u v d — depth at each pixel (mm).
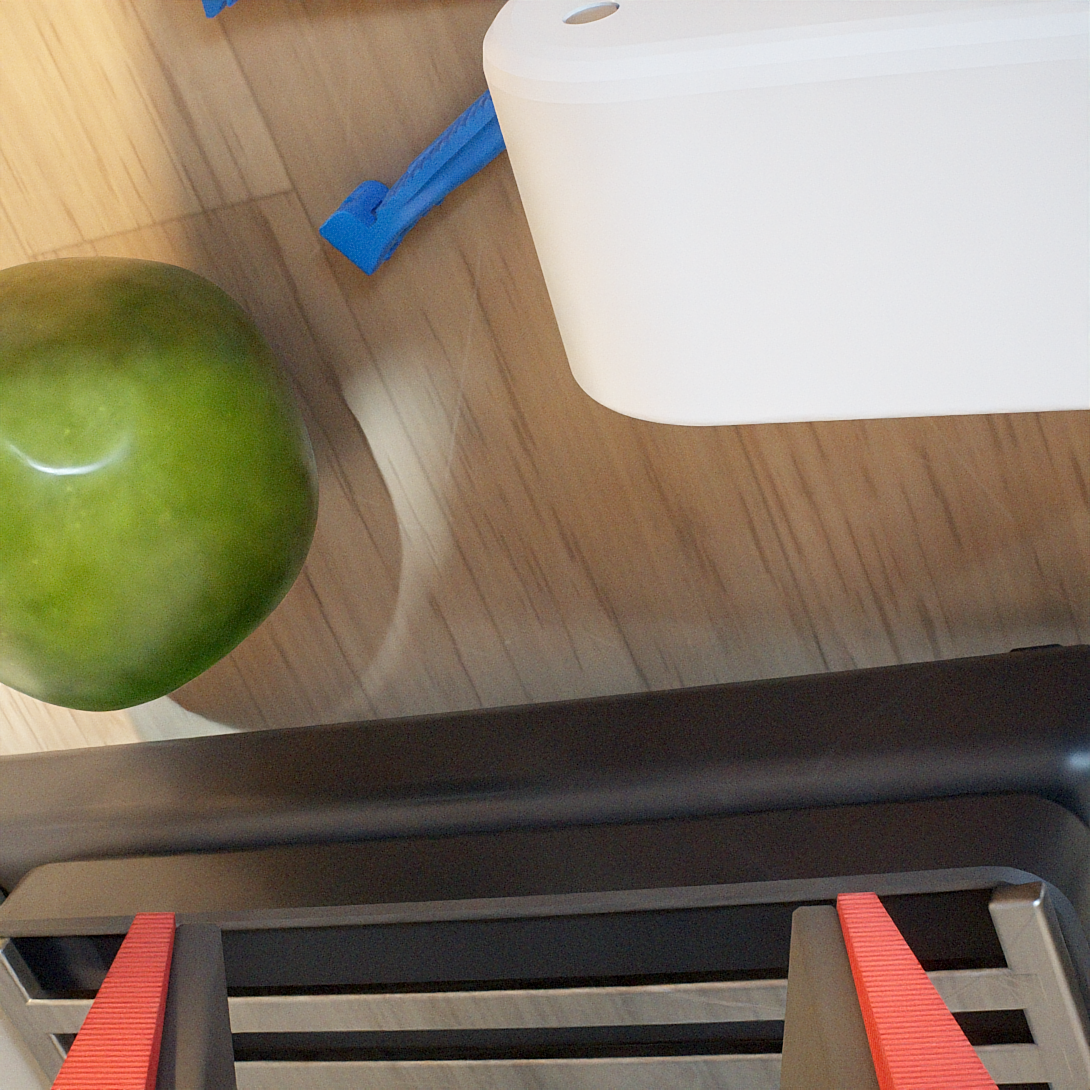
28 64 280
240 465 251
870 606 282
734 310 171
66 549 243
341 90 267
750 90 160
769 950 273
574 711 291
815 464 273
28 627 249
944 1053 93
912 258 163
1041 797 247
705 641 294
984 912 258
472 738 294
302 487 262
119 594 247
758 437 274
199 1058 96
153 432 243
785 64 159
